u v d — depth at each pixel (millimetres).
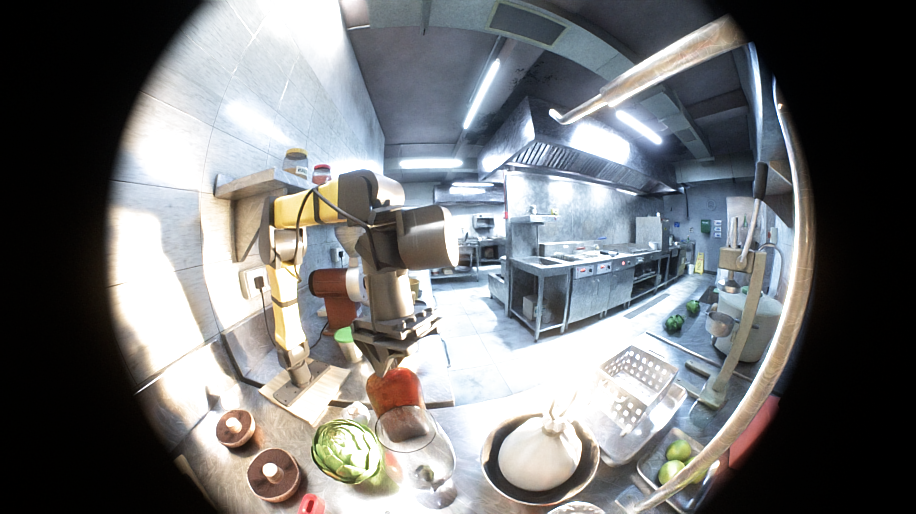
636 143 1851
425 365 514
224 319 268
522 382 1319
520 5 465
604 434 195
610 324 1941
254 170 414
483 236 6975
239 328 307
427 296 1148
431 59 1272
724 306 214
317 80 660
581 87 1468
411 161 3655
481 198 6000
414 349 191
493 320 2547
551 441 149
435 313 251
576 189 2650
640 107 1408
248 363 299
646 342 428
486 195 6021
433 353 578
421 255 201
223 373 189
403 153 3749
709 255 2534
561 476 115
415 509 106
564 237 2670
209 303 222
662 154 2406
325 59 643
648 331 482
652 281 2585
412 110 2188
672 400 177
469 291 3866
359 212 196
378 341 202
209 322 207
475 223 6627
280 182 334
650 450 104
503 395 1200
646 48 560
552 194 2569
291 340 294
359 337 211
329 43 599
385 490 133
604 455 142
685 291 2141
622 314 2106
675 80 681
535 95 1819
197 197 185
